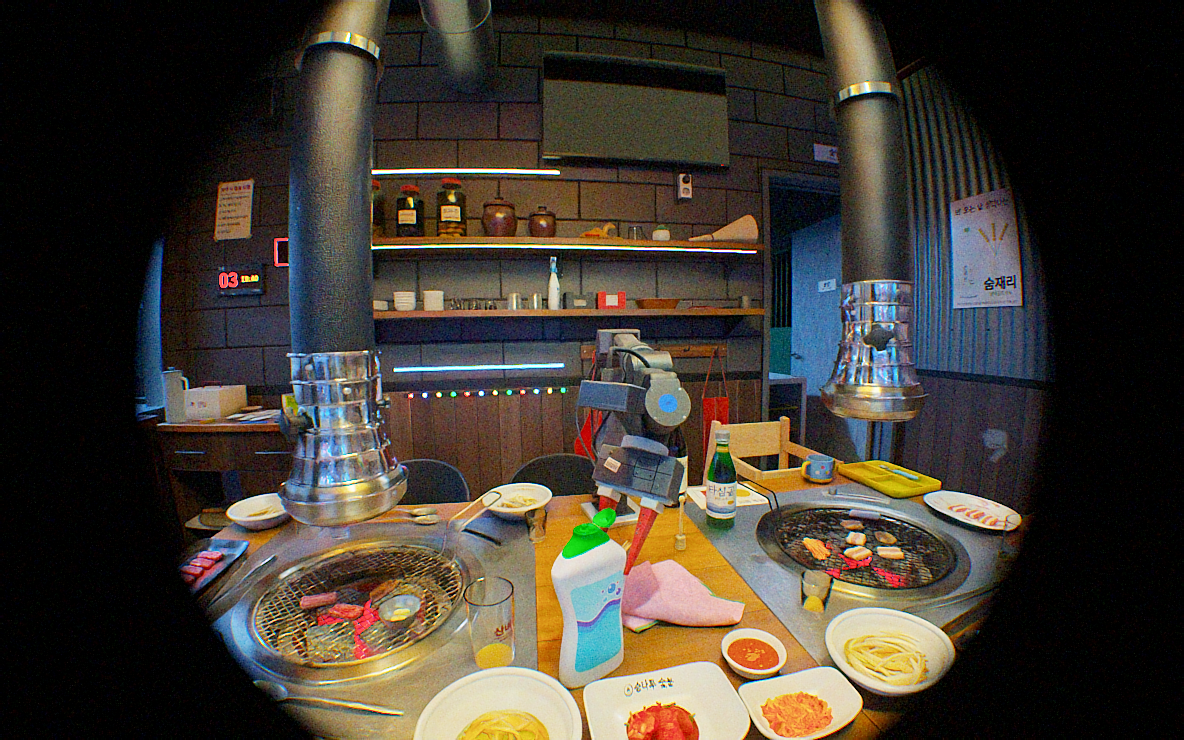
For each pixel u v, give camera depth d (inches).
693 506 38.93
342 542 31.49
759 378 87.33
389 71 70.42
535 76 74.84
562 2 71.12
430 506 39.53
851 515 34.26
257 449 59.08
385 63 70.07
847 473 44.63
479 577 26.85
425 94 71.97
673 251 77.07
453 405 77.90
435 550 30.56
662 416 19.16
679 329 83.67
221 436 57.92
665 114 76.02
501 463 80.36
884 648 17.65
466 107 73.43
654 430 20.23
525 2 70.60
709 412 84.00
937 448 83.83
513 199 76.37
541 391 79.89
